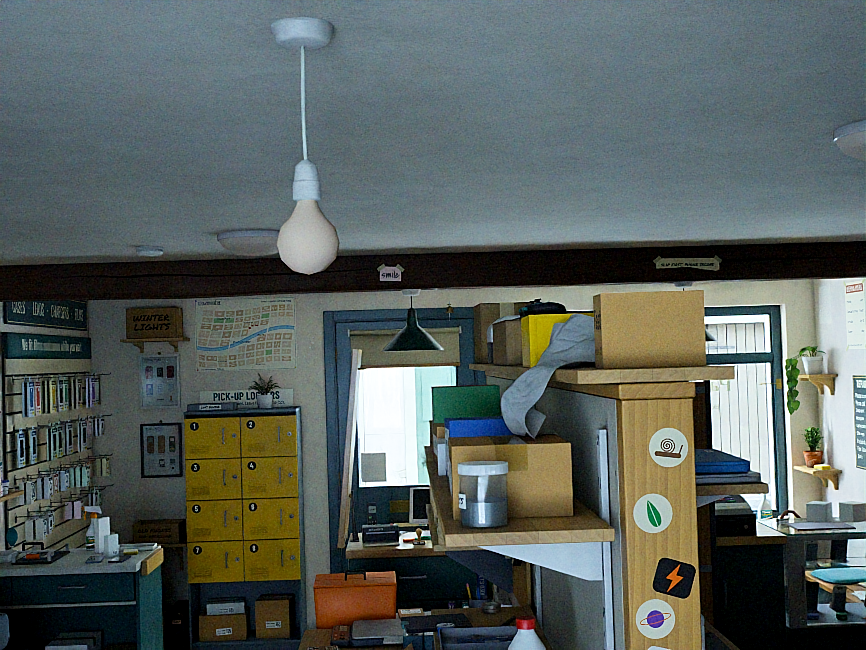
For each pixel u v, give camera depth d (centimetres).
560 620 228.7
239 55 191.5
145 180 316.7
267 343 770.3
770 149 297.9
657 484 158.2
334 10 168.5
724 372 158.9
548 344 216.0
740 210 427.1
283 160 292.0
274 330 770.7
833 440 752.9
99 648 572.9
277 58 194.1
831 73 216.9
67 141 259.2
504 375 331.5
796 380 753.4
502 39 186.7
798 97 236.8
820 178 352.0
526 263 563.2
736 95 233.2
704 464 207.5
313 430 769.4
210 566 728.1
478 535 157.8
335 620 411.3
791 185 365.3
